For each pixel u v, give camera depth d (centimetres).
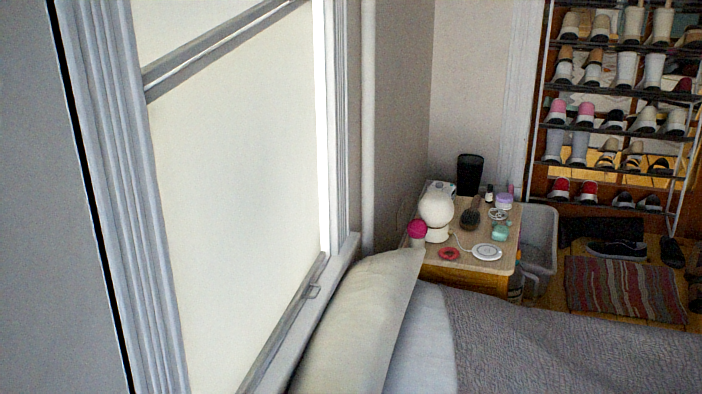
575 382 162.6
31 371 73.5
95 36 73.9
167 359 98.7
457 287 212.6
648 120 277.9
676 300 278.4
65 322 78.1
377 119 217.9
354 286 169.7
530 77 298.6
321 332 157.6
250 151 127.7
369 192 200.0
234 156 121.1
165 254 93.9
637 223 313.3
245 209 128.8
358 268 180.4
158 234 91.8
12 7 64.5
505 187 325.2
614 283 290.2
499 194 236.4
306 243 168.0
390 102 233.7
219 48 107.4
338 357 147.8
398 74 240.8
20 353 71.5
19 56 66.1
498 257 207.5
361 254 212.3
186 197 106.0
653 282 290.4
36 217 71.3
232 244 125.0
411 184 296.4
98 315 84.2
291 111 146.2
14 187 67.7
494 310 178.8
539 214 306.6
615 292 284.6
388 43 219.6
